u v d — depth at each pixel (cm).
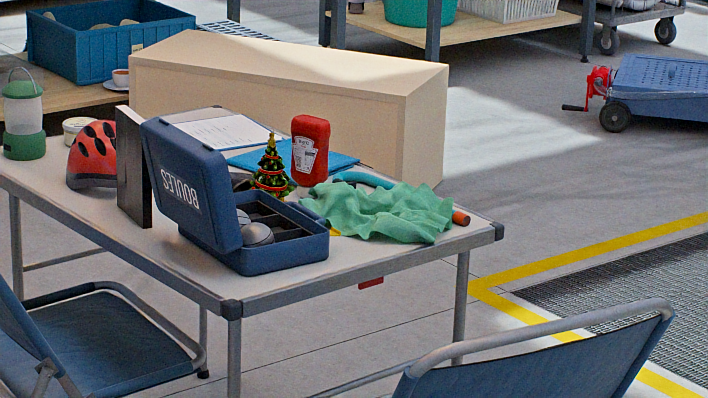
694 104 590.0
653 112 595.3
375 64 520.9
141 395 379.2
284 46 539.5
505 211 511.0
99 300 327.8
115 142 314.1
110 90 559.0
